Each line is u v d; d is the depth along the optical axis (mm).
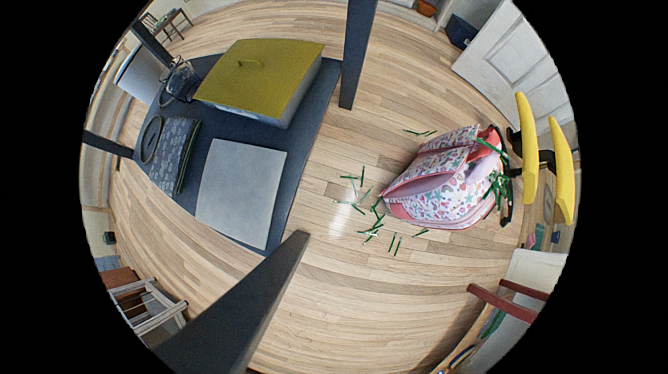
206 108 434
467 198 241
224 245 598
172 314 336
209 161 399
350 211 625
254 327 101
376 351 504
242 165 397
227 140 416
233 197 385
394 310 554
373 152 658
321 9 833
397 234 611
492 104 727
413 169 409
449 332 496
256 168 396
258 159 399
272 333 527
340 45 752
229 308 111
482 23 496
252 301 143
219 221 375
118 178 632
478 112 707
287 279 237
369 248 604
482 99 726
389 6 753
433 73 735
